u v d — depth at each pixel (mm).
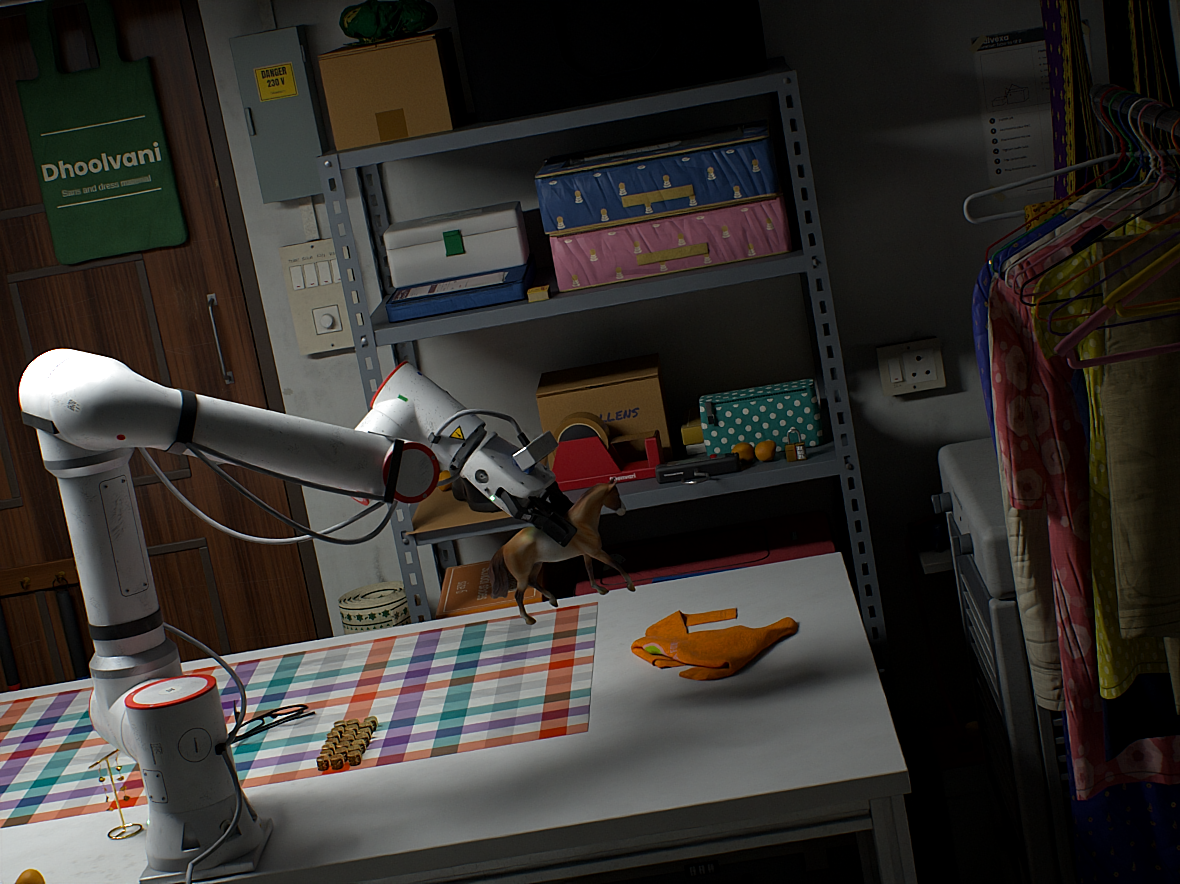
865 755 2872
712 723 3089
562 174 4181
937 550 4133
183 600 4460
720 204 3858
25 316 4349
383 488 2972
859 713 3023
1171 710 2989
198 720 2856
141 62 4198
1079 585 3023
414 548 3953
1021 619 3127
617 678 3351
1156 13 3899
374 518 4410
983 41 4173
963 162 4223
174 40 4226
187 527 4428
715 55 3837
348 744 3242
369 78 3851
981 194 3120
